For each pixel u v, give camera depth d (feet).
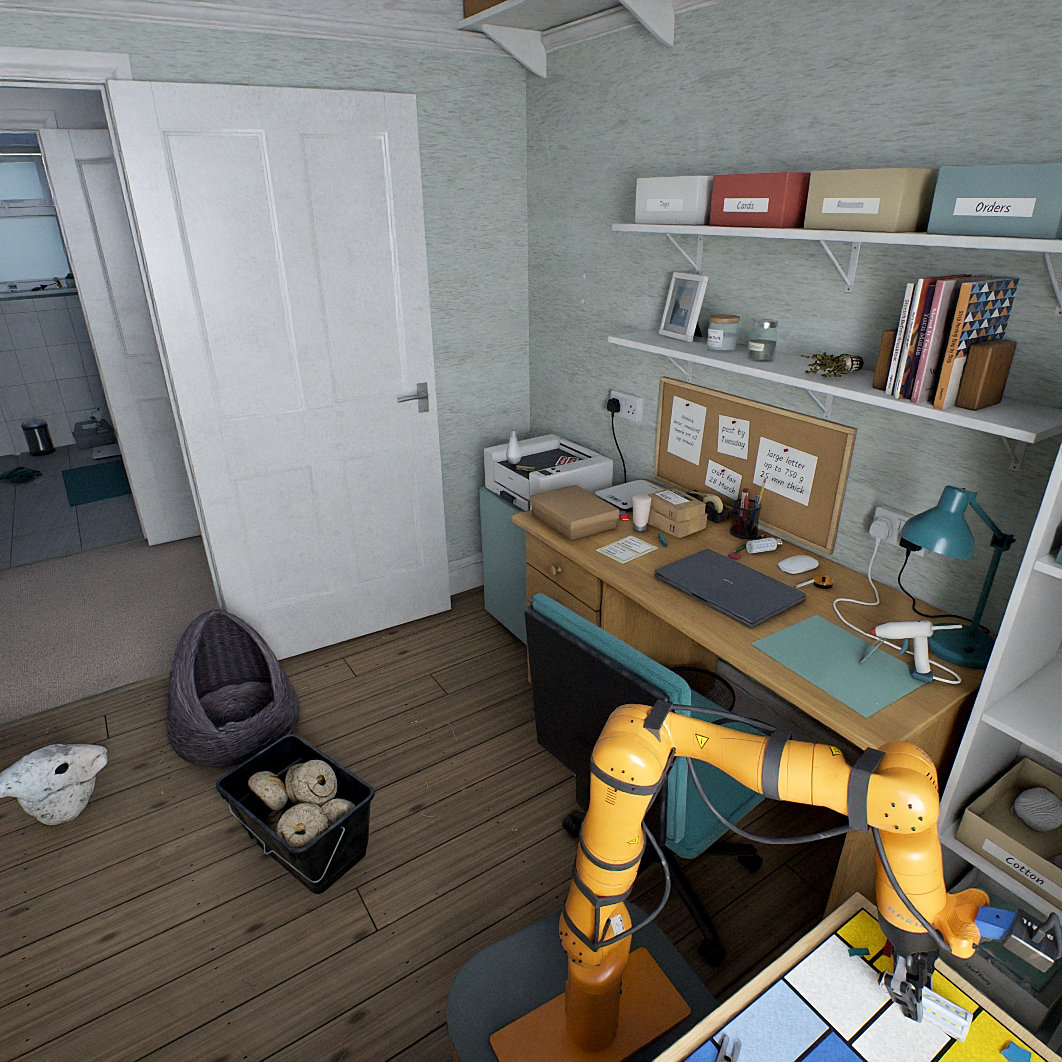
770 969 2.983
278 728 7.666
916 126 4.926
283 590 8.815
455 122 8.182
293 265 7.429
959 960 5.064
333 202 7.425
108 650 9.397
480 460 10.113
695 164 6.653
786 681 4.787
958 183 4.201
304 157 7.115
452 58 7.900
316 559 8.884
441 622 9.948
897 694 4.632
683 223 6.122
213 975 5.380
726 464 7.224
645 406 8.125
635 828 2.983
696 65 6.354
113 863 6.320
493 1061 3.947
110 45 6.219
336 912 5.872
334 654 9.270
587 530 6.876
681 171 6.817
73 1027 5.020
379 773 7.322
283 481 8.294
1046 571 3.901
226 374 7.537
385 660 9.139
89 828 6.681
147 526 12.077
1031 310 4.619
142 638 9.654
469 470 10.070
